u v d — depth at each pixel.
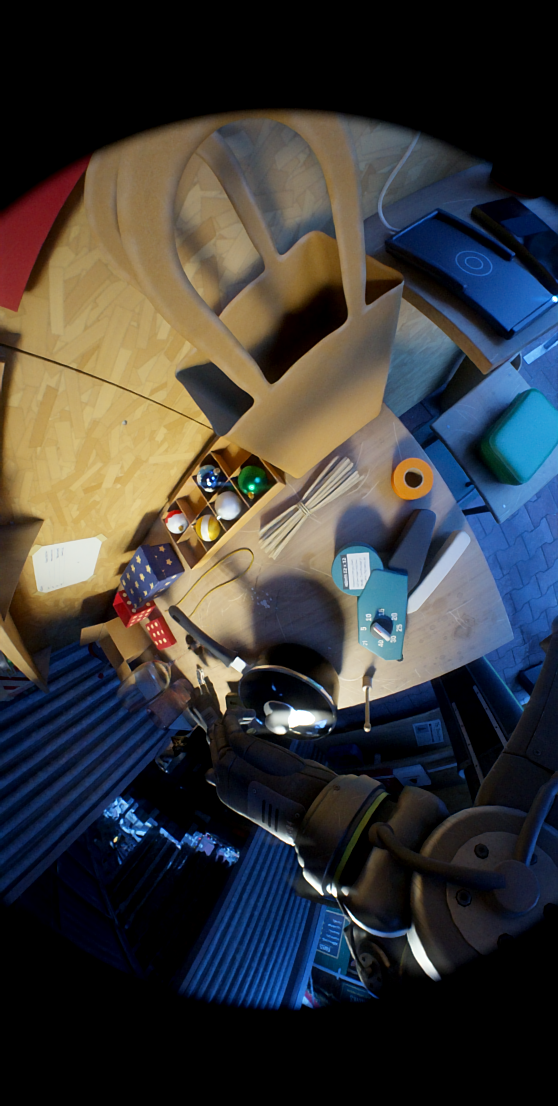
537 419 0.221
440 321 0.110
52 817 0.276
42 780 0.337
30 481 0.162
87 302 0.075
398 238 0.076
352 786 0.072
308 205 0.066
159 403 0.222
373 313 0.081
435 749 1.032
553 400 0.497
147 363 0.161
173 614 0.321
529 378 0.527
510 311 0.068
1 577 0.144
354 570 0.270
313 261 0.087
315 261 0.087
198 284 0.113
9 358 0.063
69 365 0.107
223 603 0.426
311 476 0.302
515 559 0.782
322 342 0.091
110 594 0.629
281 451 0.196
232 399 0.200
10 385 0.079
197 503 0.390
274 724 0.259
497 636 0.236
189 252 0.082
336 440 0.252
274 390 0.112
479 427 0.327
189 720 0.659
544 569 0.711
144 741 0.754
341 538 0.306
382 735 1.172
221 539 0.351
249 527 0.362
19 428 0.112
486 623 0.241
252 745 0.107
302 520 0.306
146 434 0.248
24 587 0.272
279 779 0.088
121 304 0.093
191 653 0.520
